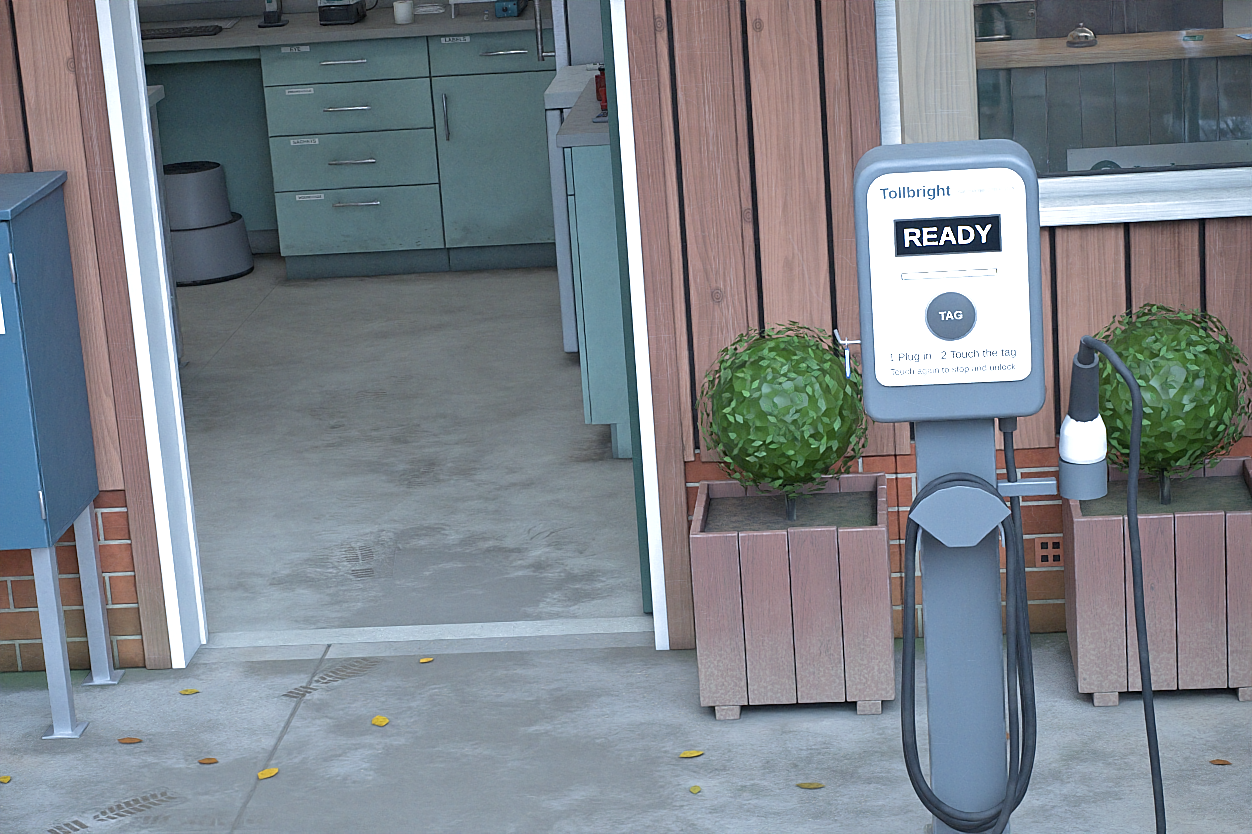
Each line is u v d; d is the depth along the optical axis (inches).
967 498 169.15
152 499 253.38
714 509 243.27
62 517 241.88
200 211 416.11
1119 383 228.85
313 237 410.77
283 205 409.90
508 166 405.76
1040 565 248.71
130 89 247.75
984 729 178.41
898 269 168.73
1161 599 230.24
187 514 260.18
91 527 251.76
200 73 426.98
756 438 231.34
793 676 234.50
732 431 231.67
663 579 251.52
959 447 173.84
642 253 243.95
